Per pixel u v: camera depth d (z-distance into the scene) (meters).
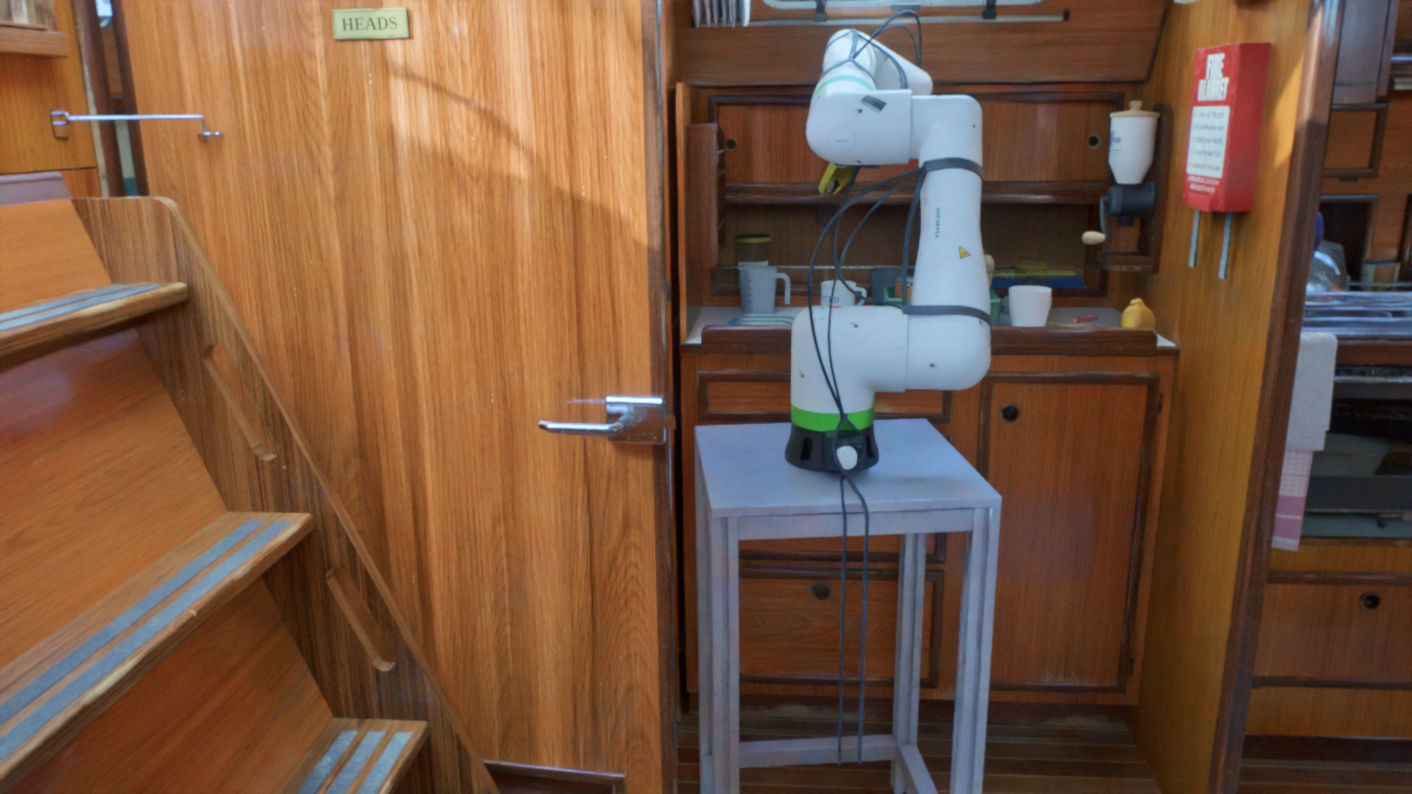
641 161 1.267
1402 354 1.932
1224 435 1.848
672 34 2.143
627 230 1.292
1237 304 1.798
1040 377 2.098
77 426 1.126
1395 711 2.191
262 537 1.231
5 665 0.946
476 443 1.407
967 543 1.584
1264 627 2.150
